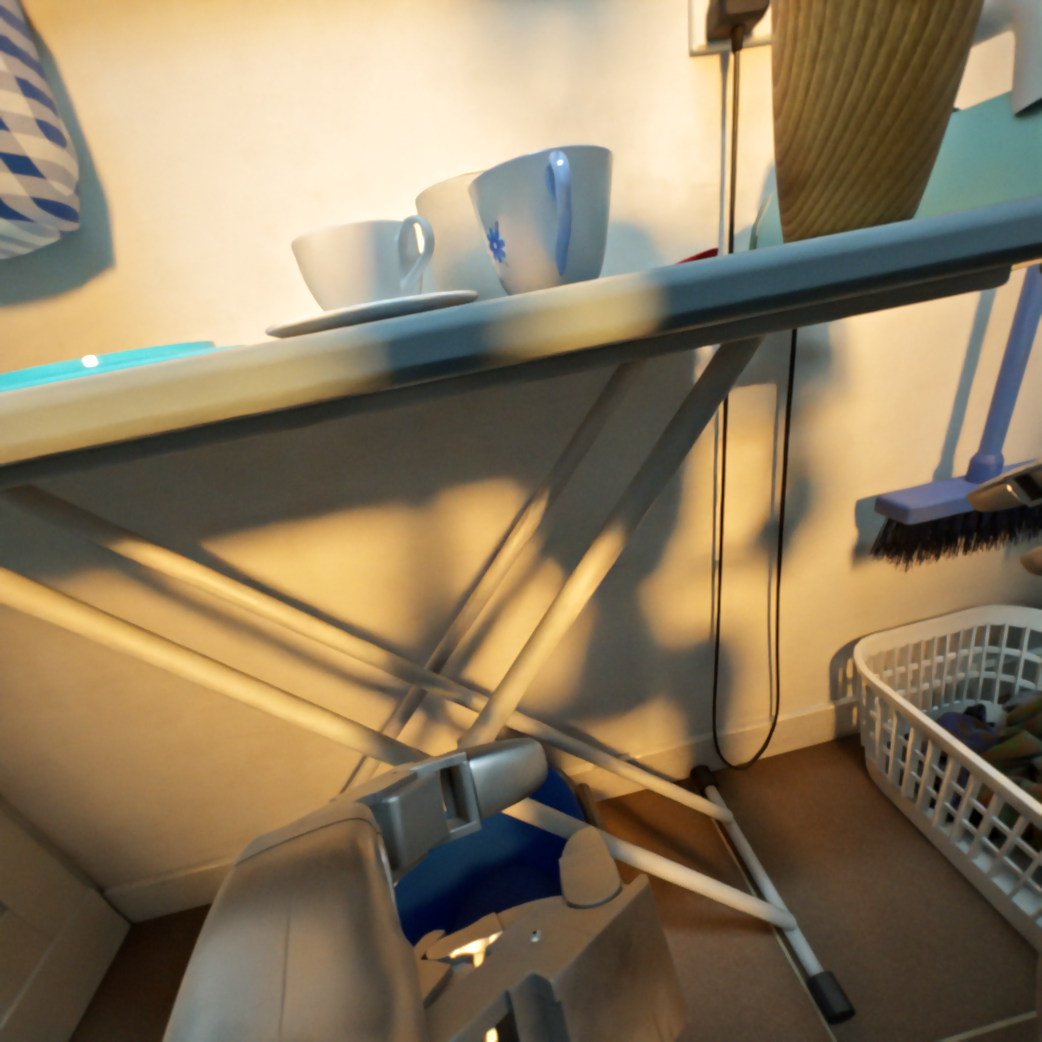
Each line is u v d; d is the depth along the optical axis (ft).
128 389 0.495
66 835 2.365
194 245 1.436
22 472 0.629
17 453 0.509
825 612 2.510
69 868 2.421
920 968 1.933
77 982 2.300
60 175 1.138
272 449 1.725
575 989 0.269
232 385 0.507
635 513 1.015
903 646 2.620
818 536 2.284
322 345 0.508
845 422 2.039
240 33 1.258
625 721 2.634
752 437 2.002
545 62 1.379
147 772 2.273
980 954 1.940
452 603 2.127
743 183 1.590
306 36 1.280
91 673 2.001
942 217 0.559
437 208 1.137
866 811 2.516
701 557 2.230
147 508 1.746
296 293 1.529
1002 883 2.123
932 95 0.591
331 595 2.017
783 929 2.073
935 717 2.817
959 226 0.556
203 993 0.222
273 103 1.327
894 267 0.562
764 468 2.076
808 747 2.910
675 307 0.543
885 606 2.560
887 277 0.569
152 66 1.260
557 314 0.527
